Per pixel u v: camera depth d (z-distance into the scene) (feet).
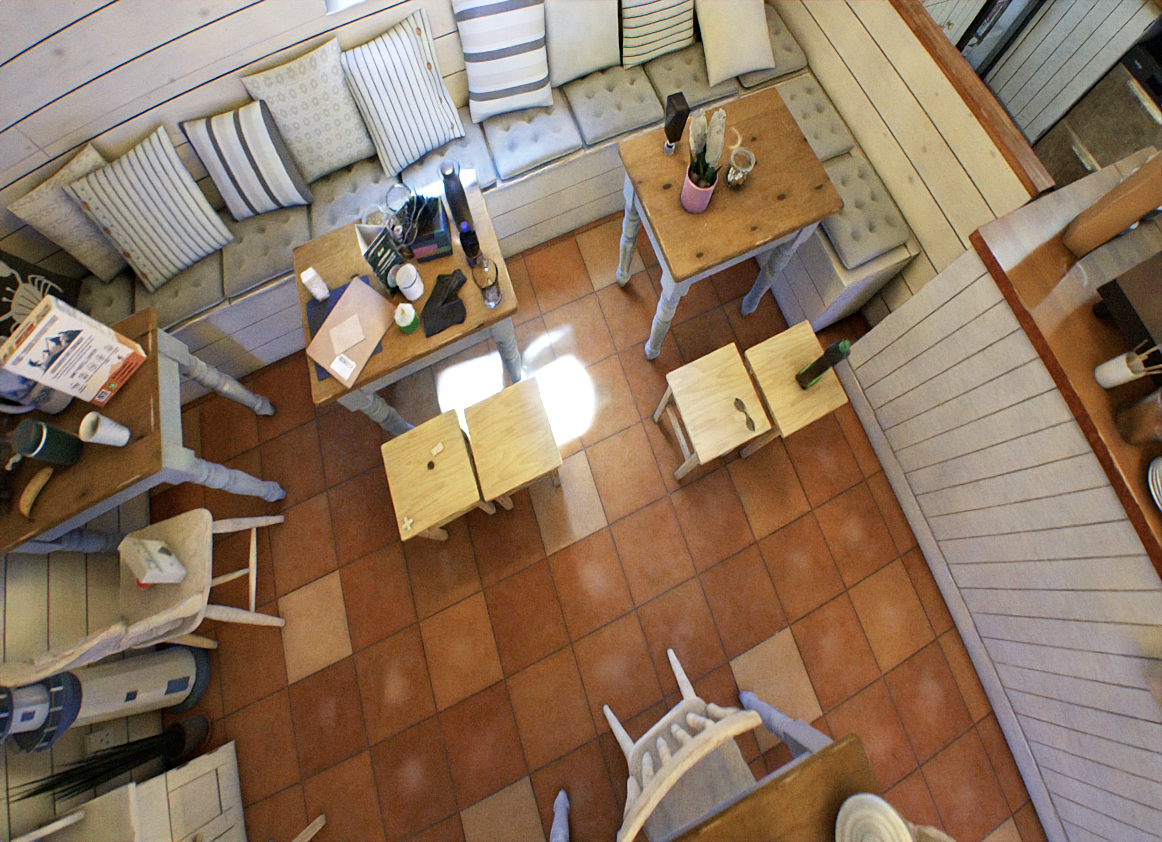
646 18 6.045
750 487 6.493
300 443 6.693
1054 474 4.184
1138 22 5.941
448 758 5.540
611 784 5.467
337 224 5.758
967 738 5.545
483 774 5.493
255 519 5.795
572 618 6.009
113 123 4.611
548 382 6.954
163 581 4.484
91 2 3.719
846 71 6.173
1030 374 4.173
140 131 4.823
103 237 5.077
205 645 5.656
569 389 6.922
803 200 4.881
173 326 5.584
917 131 5.433
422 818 5.351
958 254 5.390
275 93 4.964
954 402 5.112
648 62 6.588
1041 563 4.541
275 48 4.864
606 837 5.302
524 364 7.040
